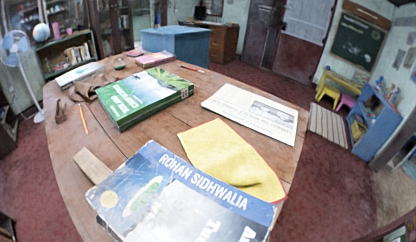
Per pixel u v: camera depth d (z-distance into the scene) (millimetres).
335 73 2068
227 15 2880
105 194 153
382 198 808
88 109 416
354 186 975
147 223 140
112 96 414
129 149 321
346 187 978
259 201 172
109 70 668
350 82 1847
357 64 1792
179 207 160
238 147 347
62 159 261
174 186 183
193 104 479
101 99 397
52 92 485
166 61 753
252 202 171
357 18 1431
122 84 471
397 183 892
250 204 169
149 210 153
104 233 174
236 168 293
